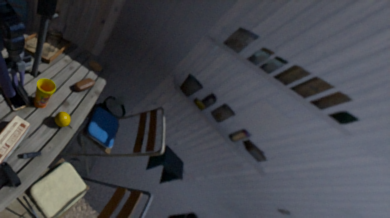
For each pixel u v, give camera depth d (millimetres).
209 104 317
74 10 1114
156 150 935
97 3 887
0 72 298
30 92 674
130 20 729
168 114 732
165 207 573
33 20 1603
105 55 1122
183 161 620
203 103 361
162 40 573
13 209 889
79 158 1119
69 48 946
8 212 874
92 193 901
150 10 540
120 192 387
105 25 952
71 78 737
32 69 736
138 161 991
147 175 862
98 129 775
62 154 1080
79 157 1125
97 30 1051
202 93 393
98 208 804
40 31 545
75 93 667
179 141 654
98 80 729
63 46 944
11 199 388
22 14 1578
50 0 409
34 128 554
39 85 581
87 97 648
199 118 446
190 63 429
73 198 541
